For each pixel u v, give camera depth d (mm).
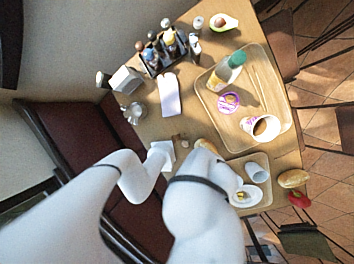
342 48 632
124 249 523
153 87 395
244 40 277
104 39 380
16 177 320
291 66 427
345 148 382
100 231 514
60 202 62
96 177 101
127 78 324
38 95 412
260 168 327
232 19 244
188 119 404
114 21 332
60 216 53
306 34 644
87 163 546
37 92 397
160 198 1053
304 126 845
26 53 275
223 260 62
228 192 147
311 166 936
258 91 312
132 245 526
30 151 373
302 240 748
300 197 343
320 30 626
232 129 372
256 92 313
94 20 293
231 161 411
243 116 349
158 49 334
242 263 66
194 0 397
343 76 671
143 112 384
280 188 401
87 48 371
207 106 365
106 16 302
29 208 505
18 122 375
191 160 154
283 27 388
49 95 453
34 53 282
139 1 309
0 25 216
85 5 250
